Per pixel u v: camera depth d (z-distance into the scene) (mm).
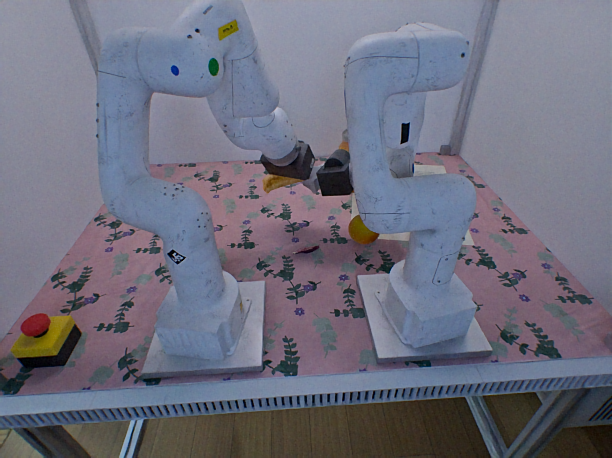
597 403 1140
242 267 801
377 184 470
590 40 688
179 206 475
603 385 608
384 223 486
